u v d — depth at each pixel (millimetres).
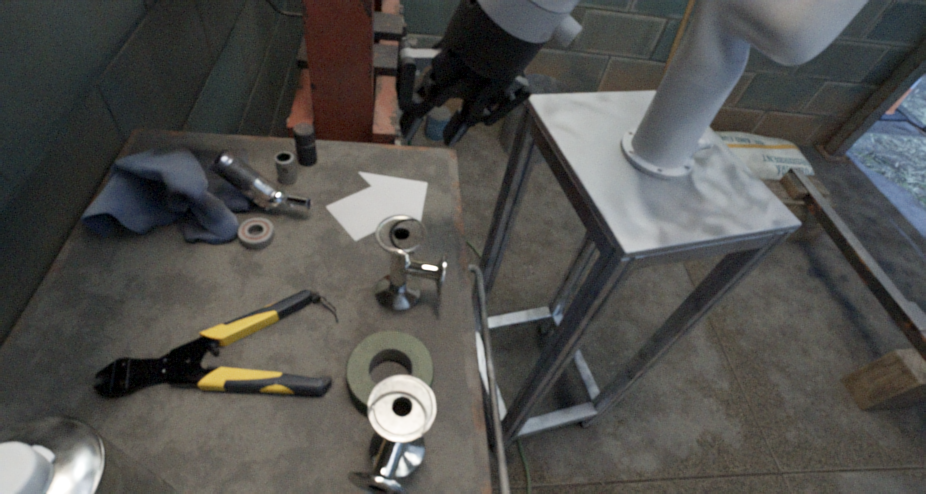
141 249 516
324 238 565
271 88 1496
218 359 452
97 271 491
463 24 360
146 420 408
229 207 561
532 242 1909
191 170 514
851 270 2101
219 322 476
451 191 655
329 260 546
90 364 431
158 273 501
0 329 471
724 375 1648
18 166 488
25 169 501
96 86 614
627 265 676
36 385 413
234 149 610
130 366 425
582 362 1437
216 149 580
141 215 524
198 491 381
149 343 452
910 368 1495
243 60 1211
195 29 906
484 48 360
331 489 397
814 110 2545
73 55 566
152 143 621
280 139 670
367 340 463
